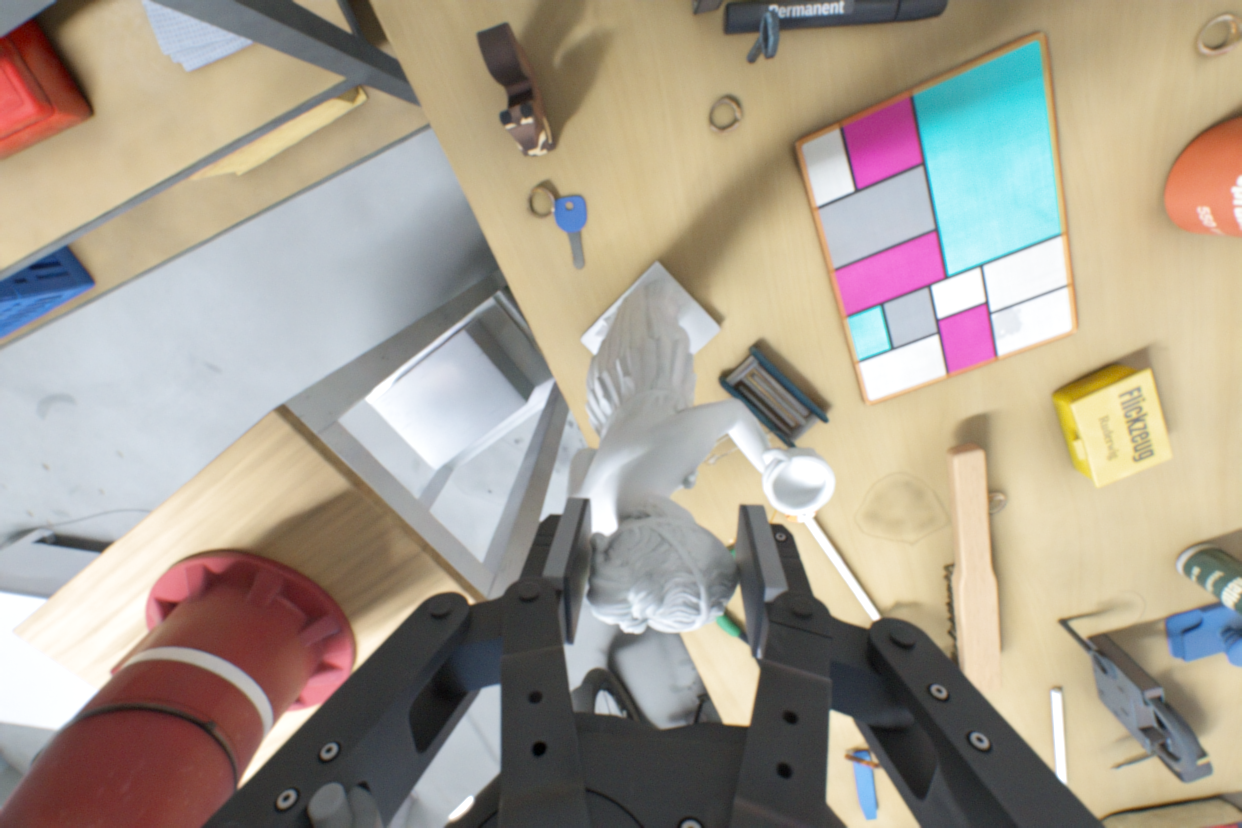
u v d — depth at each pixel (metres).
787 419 0.432
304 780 0.083
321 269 1.286
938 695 0.093
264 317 1.336
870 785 0.604
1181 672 0.533
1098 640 0.512
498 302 1.163
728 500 0.474
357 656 0.556
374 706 0.094
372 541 0.500
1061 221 0.376
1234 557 0.456
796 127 0.362
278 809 0.079
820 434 0.447
